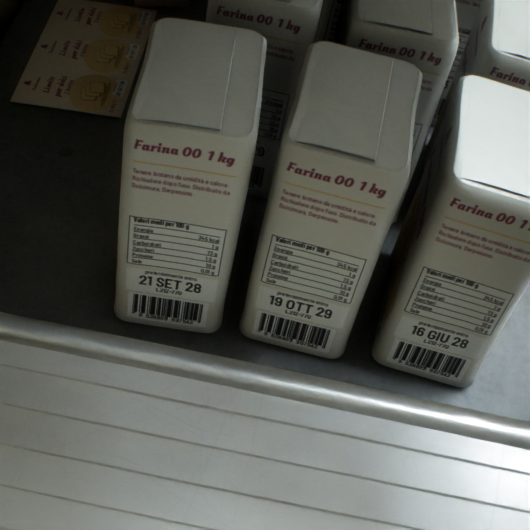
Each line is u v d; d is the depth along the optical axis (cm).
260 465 30.9
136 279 54.5
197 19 76.4
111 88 69.7
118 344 36.9
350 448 31.5
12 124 66.8
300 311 55.1
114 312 58.0
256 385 36.8
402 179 45.5
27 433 30.7
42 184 63.8
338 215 48.1
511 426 37.1
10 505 29.7
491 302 51.4
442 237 48.4
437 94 55.4
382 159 45.5
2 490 29.8
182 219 50.0
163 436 31.0
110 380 31.5
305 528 30.2
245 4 52.3
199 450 31.0
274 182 47.8
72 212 62.7
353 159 45.3
